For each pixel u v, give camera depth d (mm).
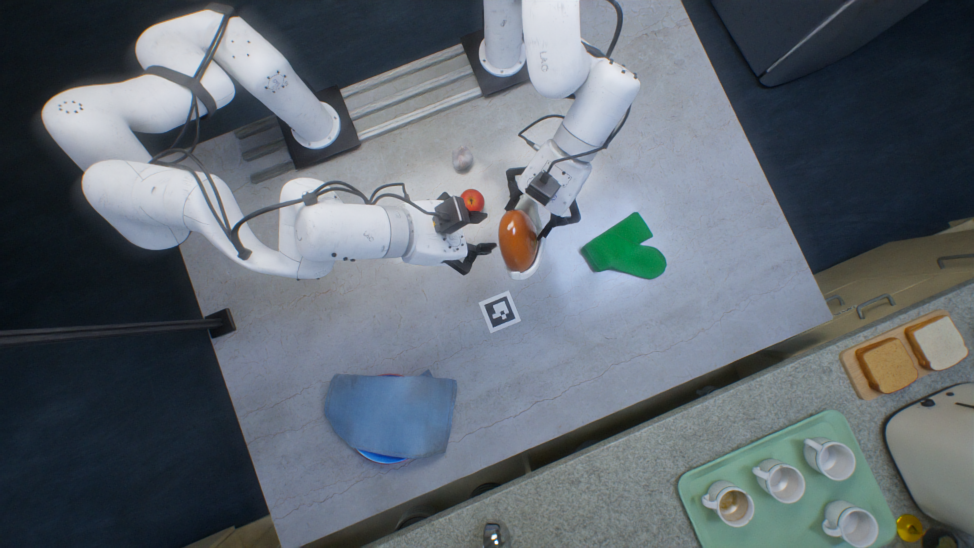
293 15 2025
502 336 1008
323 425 986
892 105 1995
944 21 2038
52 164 1947
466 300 1016
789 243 1033
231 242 528
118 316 1881
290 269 545
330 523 965
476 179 1045
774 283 1023
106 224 1921
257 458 978
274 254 577
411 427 924
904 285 1238
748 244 1032
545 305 1016
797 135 1978
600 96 561
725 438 971
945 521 894
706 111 1065
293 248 537
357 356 1002
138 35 2011
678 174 1049
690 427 973
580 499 956
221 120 1972
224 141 1052
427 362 1001
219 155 1048
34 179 1940
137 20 2018
